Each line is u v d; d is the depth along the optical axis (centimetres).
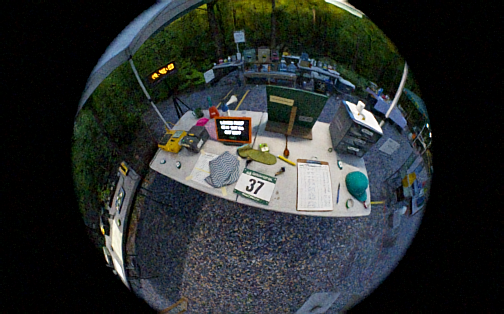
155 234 96.7
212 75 257.1
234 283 68.0
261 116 89.6
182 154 74.9
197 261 82.9
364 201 42.9
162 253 80.9
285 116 73.4
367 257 47.0
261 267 80.0
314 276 62.1
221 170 62.9
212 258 87.5
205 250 92.1
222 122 67.9
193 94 312.1
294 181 57.8
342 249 73.3
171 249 87.5
